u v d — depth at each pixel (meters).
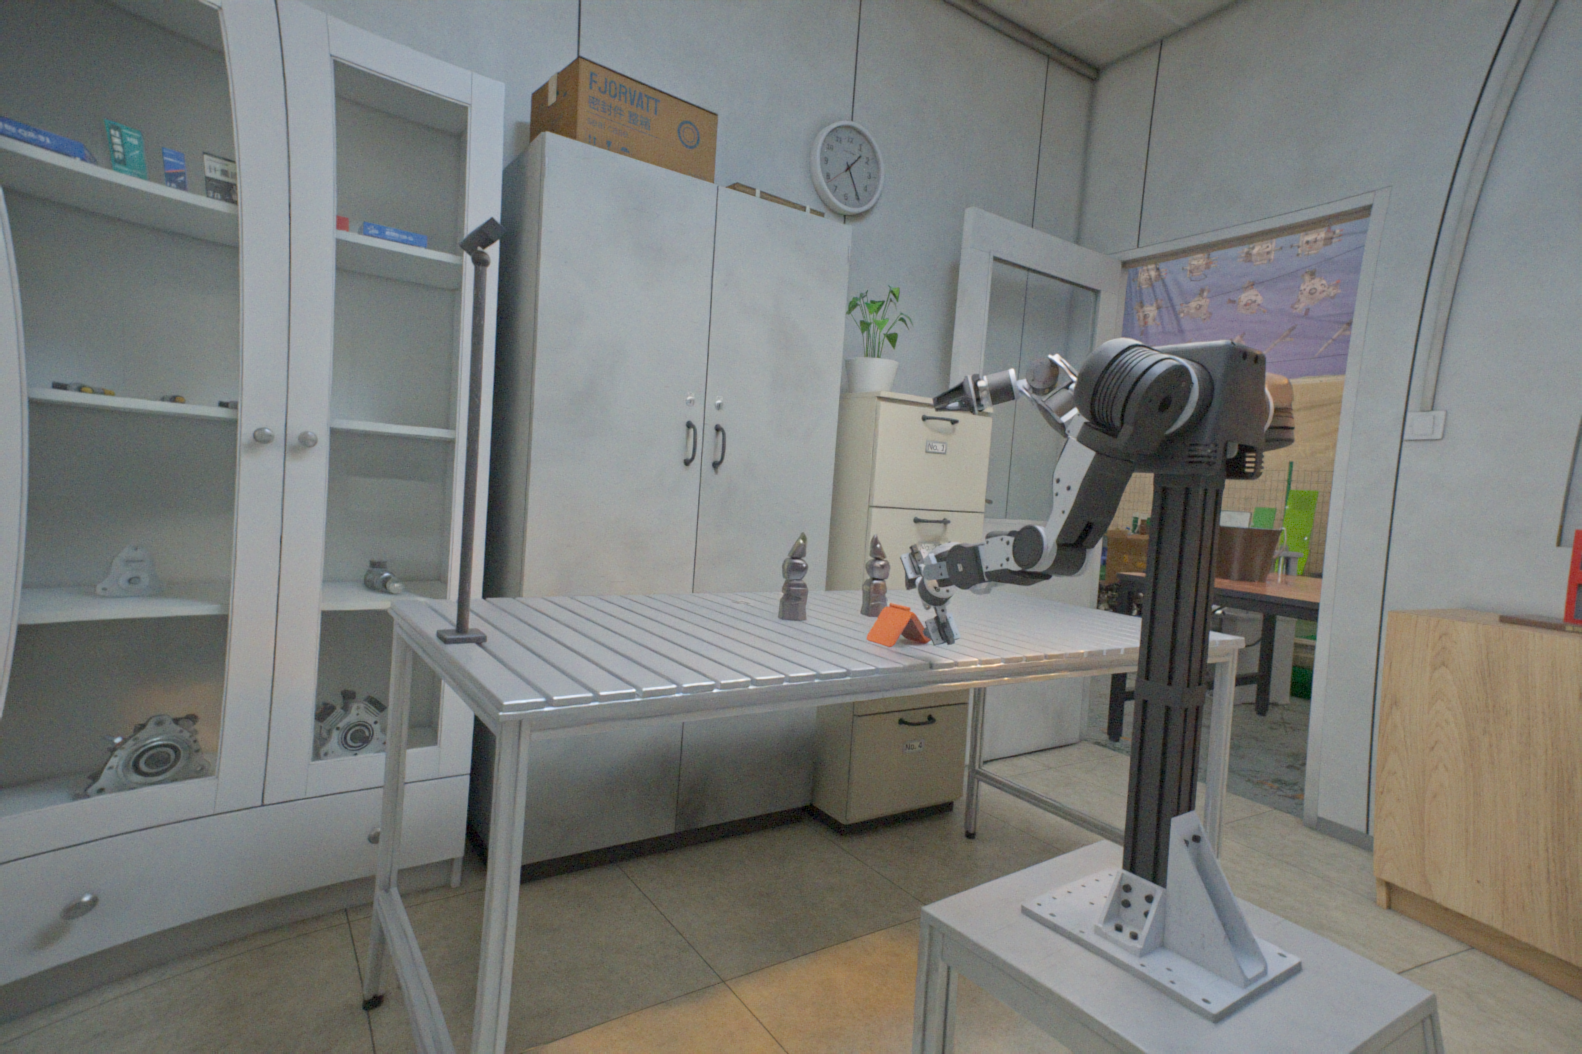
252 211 1.701
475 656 1.185
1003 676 1.480
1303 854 2.637
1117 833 2.111
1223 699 1.902
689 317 2.167
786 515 2.387
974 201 3.325
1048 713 3.454
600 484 2.064
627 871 2.166
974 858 2.388
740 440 2.281
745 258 2.248
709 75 2.640
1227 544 3.715
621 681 1.095
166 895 1.727
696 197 2.154
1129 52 3.508
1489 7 2.669
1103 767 3.304
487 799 2.139
